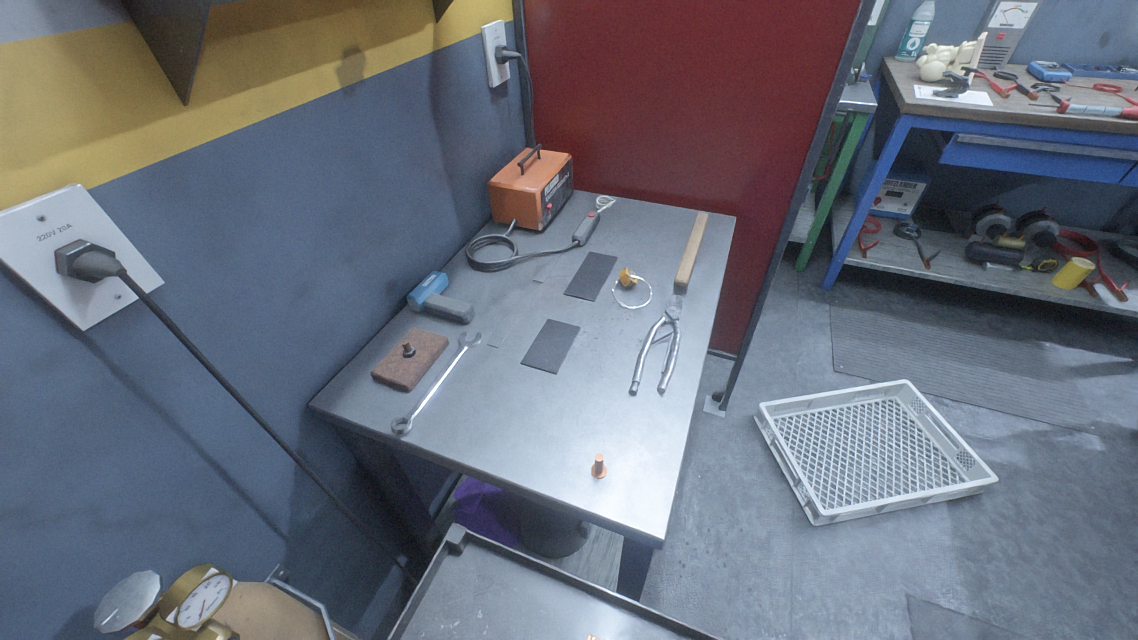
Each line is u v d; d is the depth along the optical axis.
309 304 0.690
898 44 2.029
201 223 0.522
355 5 0.645
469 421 0.686
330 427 0.792
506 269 0.975
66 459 0.455
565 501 0.591
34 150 0.386
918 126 1.635
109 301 0.449
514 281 0.943
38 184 0.393
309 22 0.587
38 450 0.433
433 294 0.865
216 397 0.587
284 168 0.601
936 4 1.901
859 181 2.459
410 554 1.168
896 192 2.198
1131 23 1.739
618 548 1.146
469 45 0.910
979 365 1.820
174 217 0.495
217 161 0.523
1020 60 1.918
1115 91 1.618
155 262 0.488
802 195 1.059
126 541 0.525
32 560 0.448
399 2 0.718
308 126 0.620
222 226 0.544
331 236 0.699
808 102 0.940
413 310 0.880
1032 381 1.756
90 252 0.414
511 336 0.822
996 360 1.838
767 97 0.962
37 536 0.448
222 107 0.514
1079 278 1.824
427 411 0.702
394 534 1.073
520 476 0.618
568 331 0.822
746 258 1.235
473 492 1.249
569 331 0.822
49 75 0.384
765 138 1.017
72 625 0.494
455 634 0.550
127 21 0.422
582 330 0.830
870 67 2.119
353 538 0.927
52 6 0.377
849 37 0.840
